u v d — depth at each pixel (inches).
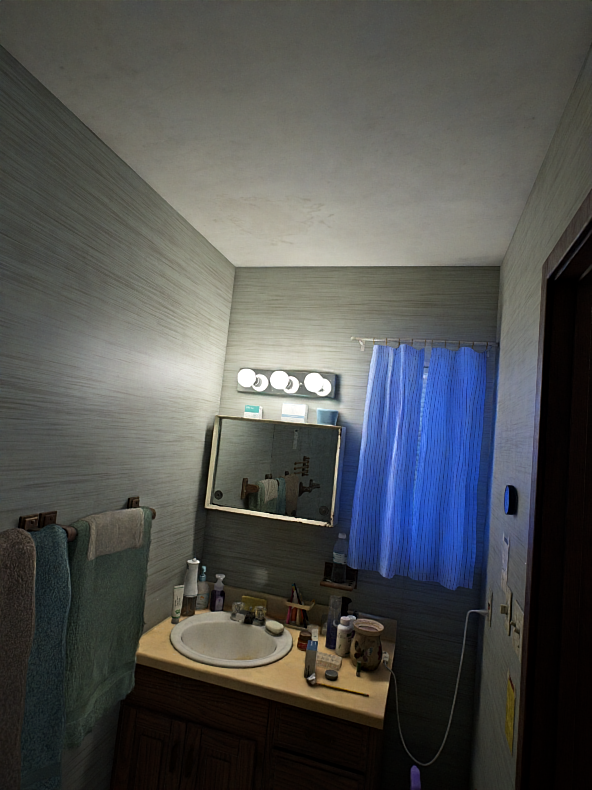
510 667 48.43
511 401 59.48
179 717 63.92
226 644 77.01
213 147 54.41
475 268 81.23
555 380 40.99
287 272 90.66
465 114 44.95
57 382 51.29
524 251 58.11
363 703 58.44
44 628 46.81
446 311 81.70
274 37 38.37
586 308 40.61
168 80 44.43
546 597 39.23
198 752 61.91
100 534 53.79
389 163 54.05
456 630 75.37
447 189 58.24
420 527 74.24
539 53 37.35
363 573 80.27
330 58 39.93
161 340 70.25
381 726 55.92
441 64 39.38
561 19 34.28
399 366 77.97
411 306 83.44
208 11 36.58
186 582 79.88
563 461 40.08
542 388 41.42
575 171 37.75
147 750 63.86
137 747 64.59
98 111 50.02
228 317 92.36
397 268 84.93
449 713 74.24
